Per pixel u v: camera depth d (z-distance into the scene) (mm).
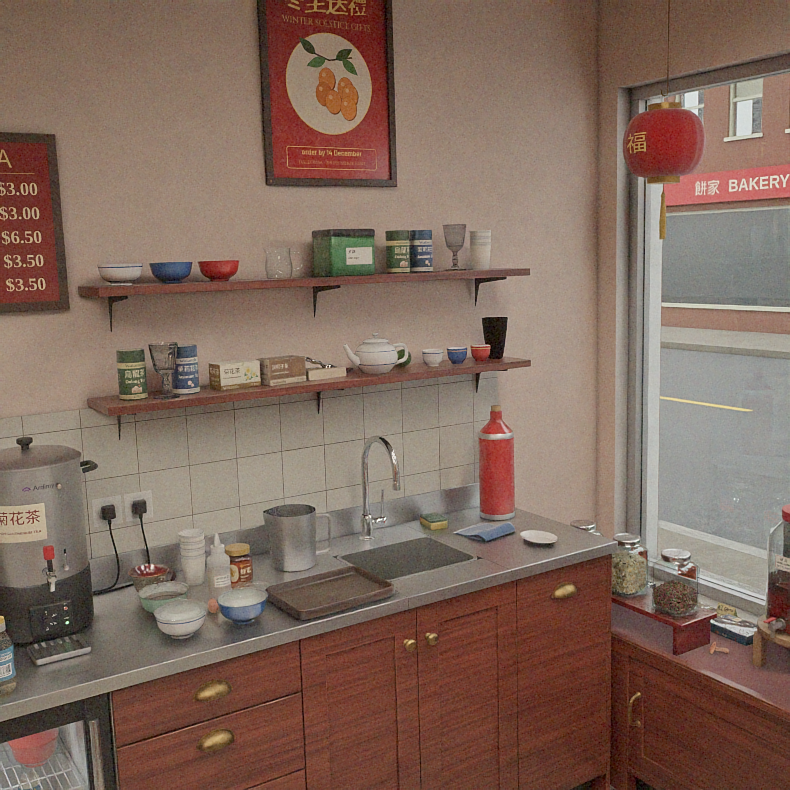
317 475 3003
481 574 2676
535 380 3473
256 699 2325
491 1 3167
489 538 2976
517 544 2937
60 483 2257
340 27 2866
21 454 2261
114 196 2561
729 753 2737
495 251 3301
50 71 2435
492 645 2744
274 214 2825
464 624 2676
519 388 3435
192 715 2235
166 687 2190
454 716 2696
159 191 2627
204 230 2712
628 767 3088
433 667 2622
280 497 2940
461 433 3302
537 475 3534
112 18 2504
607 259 3527
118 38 2519
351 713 2497
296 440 2947
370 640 2494
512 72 3250
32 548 2230
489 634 2733
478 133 3202
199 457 2776
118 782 2168
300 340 2923
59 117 2460
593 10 3418
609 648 3010
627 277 3532
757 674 2765
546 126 3361
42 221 2444
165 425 2708
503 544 2941
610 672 3026
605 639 2995
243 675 2298
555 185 3416
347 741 2501
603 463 3663
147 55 2566
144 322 2647
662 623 3157
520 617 2781
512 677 2792
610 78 3416
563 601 2872
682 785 2898
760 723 2623
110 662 2163
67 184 2491
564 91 3388
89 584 2374
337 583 2617
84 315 2555
